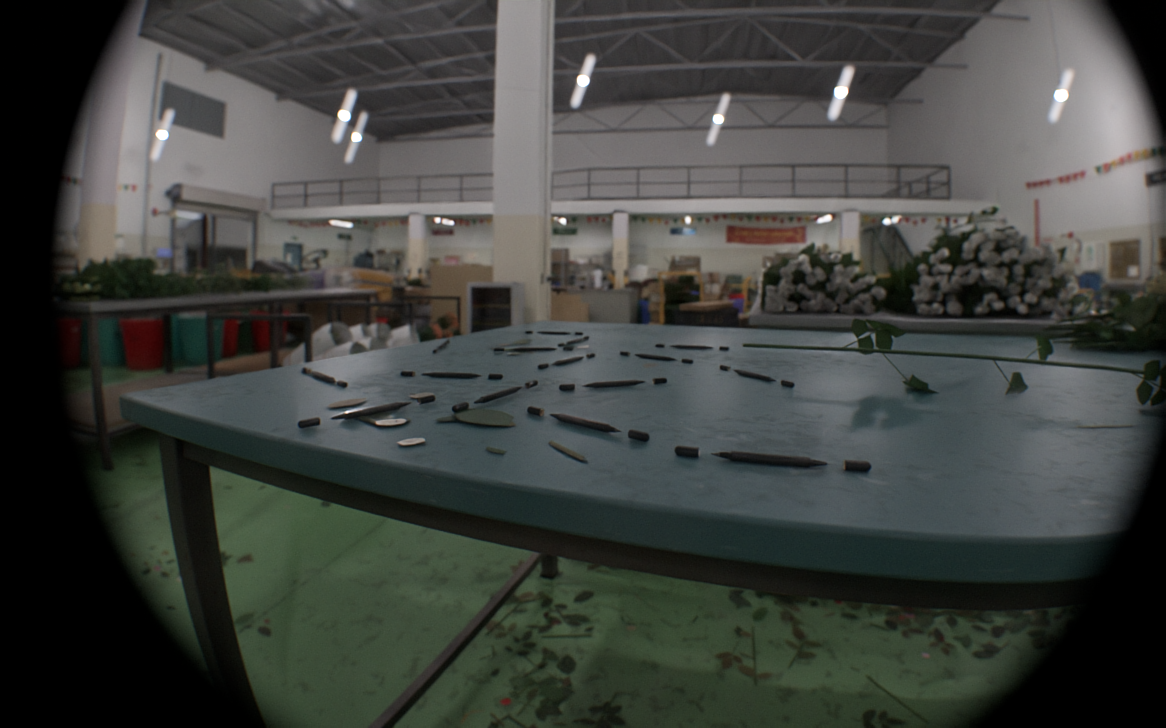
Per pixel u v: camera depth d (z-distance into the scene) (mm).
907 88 17263
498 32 5362
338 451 357
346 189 20430
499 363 749
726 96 20416
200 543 487
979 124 12653
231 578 1290
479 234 17979
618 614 1281
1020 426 416
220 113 14139
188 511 478
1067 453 338
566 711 945
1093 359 762
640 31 14396
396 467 339
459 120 21362
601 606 1315
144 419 443
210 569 494
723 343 1013
